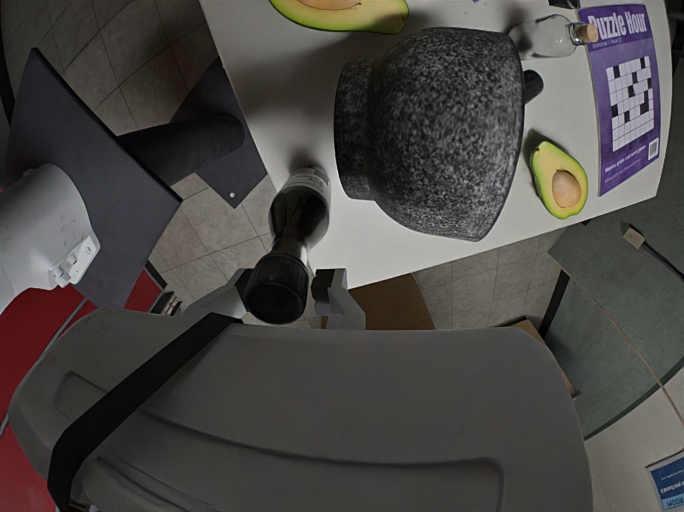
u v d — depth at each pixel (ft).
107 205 0.737
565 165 0.688
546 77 0.586
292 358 0.209
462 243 1.002
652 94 0.487
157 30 1.749
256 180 3.074
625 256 2.564
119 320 0.256
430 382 0.178
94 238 0.799
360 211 0.895
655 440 1.545
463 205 0.388
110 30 1.526
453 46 0.284
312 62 0.592
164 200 0.764
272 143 0.730
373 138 0.400
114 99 2.126
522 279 4.524
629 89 0.516
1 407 0.709
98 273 0.930
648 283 2.093
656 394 1.797
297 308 0.321
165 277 3.972
